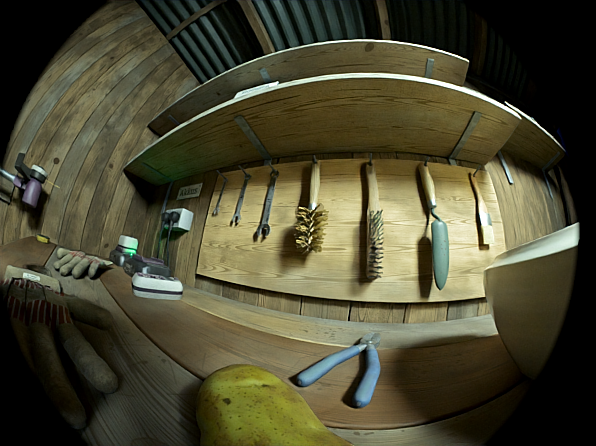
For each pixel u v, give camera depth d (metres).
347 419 0.062
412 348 0.163
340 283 0.350
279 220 0.438
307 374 0.111
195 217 0.585
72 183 0.324
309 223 0.363
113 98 0.388
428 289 0.277
